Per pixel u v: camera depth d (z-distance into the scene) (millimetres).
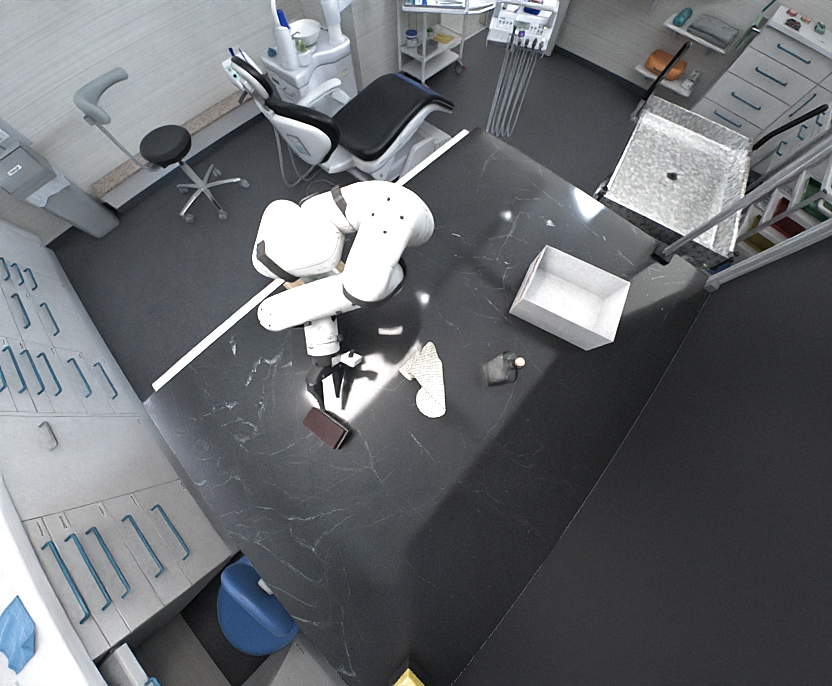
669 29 2074
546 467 660
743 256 1734
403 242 394
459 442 681
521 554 600
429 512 631
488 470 660
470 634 550
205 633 1220
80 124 1662
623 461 627
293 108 1170
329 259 484
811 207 1208
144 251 1953
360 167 1722
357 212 465
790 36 1469
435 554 602
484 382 730
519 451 673
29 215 1738
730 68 1786
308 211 478
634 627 358
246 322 789
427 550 605
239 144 2309
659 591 369
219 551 1176
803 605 237
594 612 421
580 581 486
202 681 1080
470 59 2702
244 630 885
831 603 220
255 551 603
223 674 1164
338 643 545
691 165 1291
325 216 477
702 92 2205
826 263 510
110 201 1958
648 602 369
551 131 2340
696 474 456
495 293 816
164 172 2113
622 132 2346
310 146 1336
